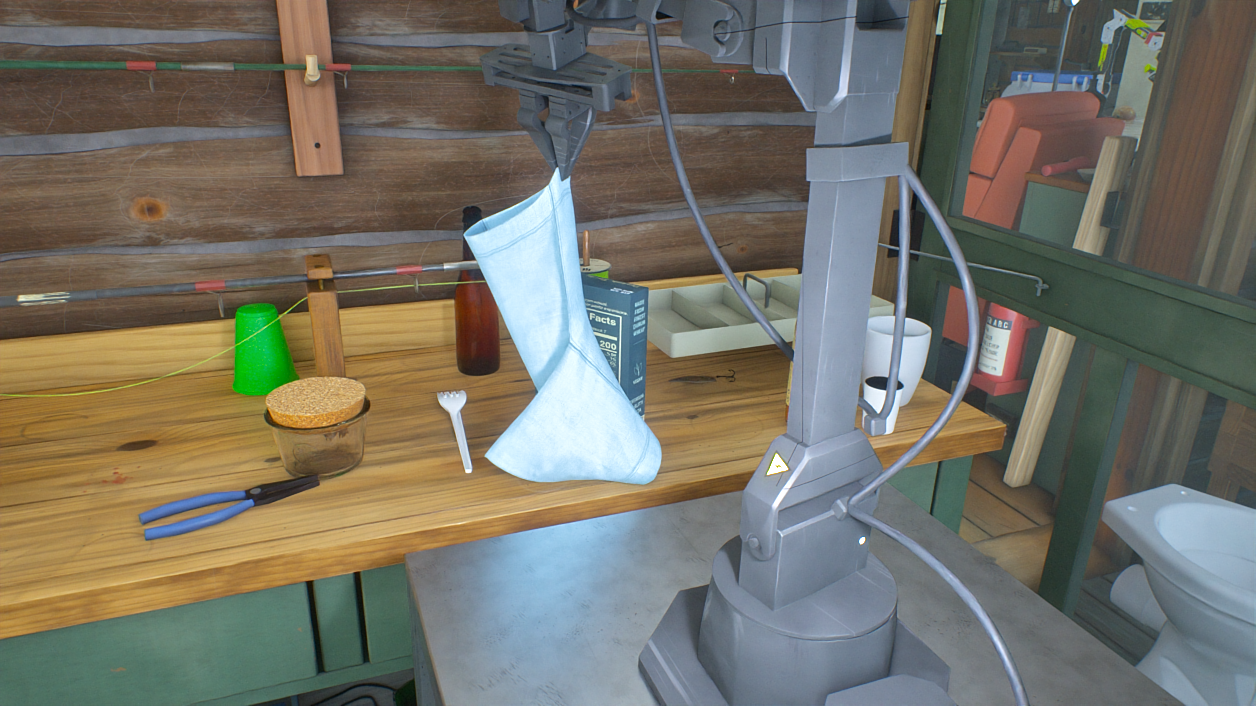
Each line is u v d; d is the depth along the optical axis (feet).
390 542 2.667
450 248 4.179
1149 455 6.658
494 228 2.756
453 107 3.936
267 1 3.518
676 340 3.525
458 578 2.315
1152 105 6.444
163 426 3.343
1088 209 7.082
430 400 3.607
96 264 3.668
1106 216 7.022
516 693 1.922
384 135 3.901
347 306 4.081
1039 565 7.043
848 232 1.578
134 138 3.552
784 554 1.740
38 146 3.442
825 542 1.811
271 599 2.636
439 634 2.103
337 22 3.657
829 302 1.608
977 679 1.984
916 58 4.560
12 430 3.287
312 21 3.530
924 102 4.791
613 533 2.532
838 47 1.447
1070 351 7.654
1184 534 5.528
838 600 1.821
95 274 3.668
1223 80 5.879
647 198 4.442
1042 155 8.529
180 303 3.806
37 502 2.811
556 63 2.460
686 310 3.998
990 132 8.702
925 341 3.482
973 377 8.391
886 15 1.524
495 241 2.779
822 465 1.722
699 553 2.442
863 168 1.523
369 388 3.715
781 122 4.575
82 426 3.329
